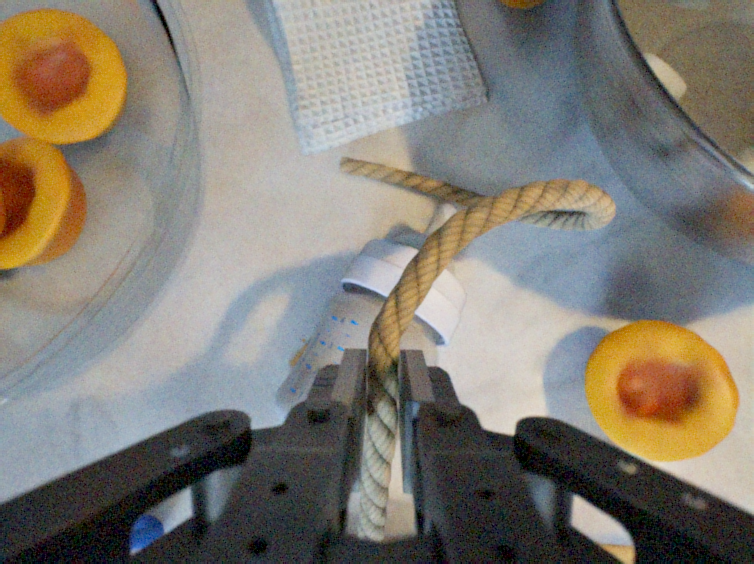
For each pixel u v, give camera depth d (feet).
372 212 0.833
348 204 0.838
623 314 0.782
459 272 0.802
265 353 0.763
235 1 0.968
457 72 0.896
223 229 0.824
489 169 0.858
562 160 0.864
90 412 0.735
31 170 0.689
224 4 0.966
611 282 0.798
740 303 0.788
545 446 0.232
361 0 0.897
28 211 0.709
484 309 0.784
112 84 0.710
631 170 0.626
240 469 0.238
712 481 0.708
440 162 0.862
